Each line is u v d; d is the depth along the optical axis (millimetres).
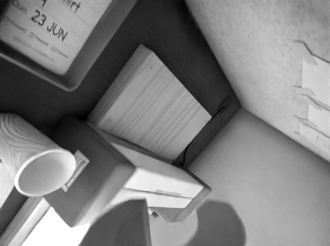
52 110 431
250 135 888
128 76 454
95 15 361
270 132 864
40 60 357
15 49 331
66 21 343
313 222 802
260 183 868
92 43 381
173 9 443
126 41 428
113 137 526
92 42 381
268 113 750
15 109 390
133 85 462
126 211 172
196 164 960
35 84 383
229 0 360
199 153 931
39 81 383
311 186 808
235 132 909
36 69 350
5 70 344
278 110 661
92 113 482
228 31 448
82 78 388
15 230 548
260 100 687
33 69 340
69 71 393
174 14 451
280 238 836
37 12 316
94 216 450
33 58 351
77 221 431
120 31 409
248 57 490
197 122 700
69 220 433
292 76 440
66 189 438
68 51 372
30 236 575
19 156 334
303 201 815
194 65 578
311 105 491
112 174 405
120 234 154
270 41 386
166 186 556
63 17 338
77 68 390
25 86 376
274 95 582
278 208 843
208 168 941
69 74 395
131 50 447
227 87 734
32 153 331
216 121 839
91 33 377
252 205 875
